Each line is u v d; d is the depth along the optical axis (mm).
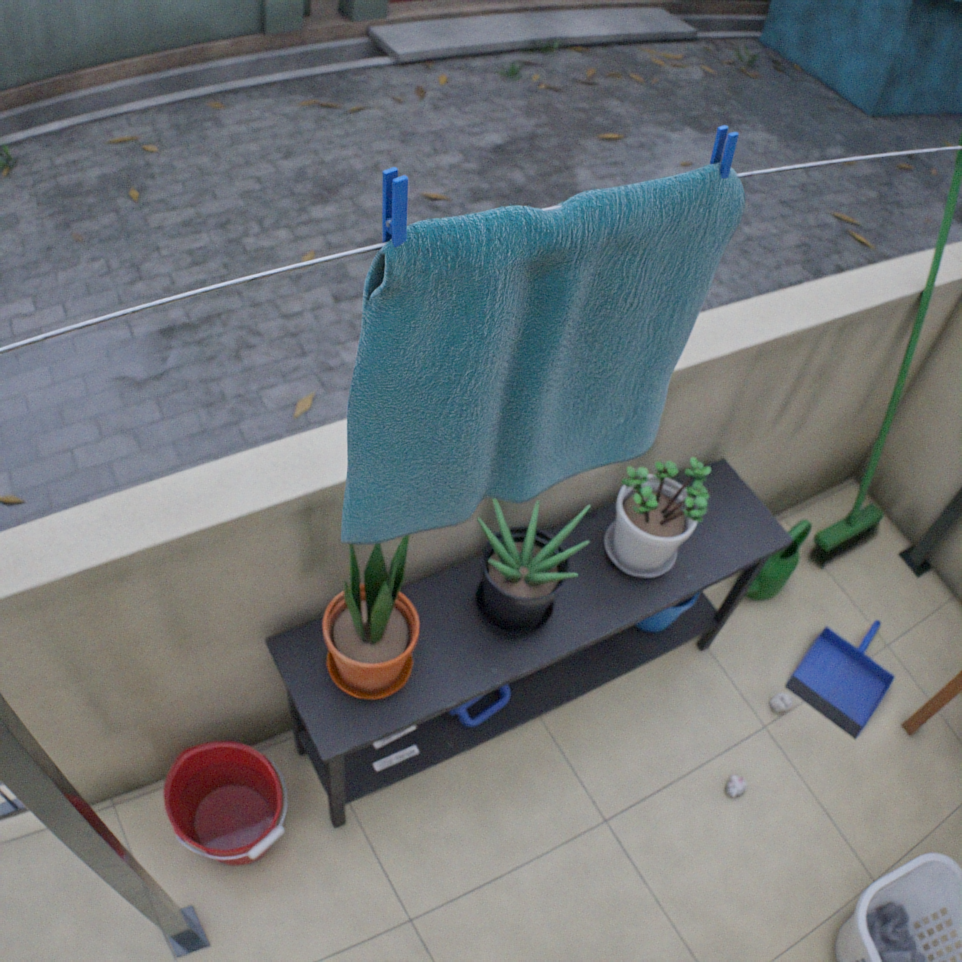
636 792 1938
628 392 853
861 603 2354
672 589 1715
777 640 2248
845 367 2009
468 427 734
